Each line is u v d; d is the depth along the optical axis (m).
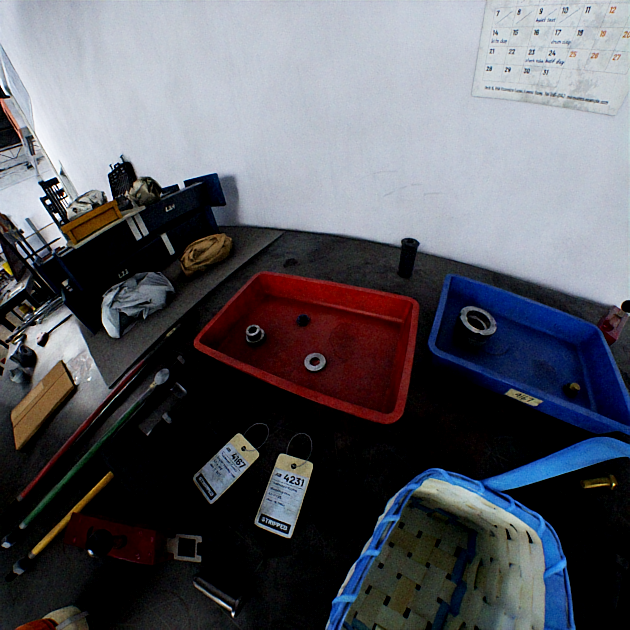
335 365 0.349
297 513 0.203
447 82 0.298
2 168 4.205
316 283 0.434
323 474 0.236
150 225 0.633
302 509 0.207
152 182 0.617
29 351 0.475
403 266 0.481
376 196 0.591
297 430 0.283
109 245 0.533
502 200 0.399
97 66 0.626
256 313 0.466
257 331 0.391
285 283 0.472
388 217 0.616
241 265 0.635
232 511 0.209
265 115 0.558
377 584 0.134
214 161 0.792
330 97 0.443
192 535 0.173
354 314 0.426
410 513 0.181
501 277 0.456
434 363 0.307
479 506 0.125
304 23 0.319
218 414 0.312
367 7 0.252
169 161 0.919
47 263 0.462
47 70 0.793
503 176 0.364
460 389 0.284
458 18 0.205
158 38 0.449
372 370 0.332
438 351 0.281
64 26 0.493
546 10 0.134
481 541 0.126
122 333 0.479
